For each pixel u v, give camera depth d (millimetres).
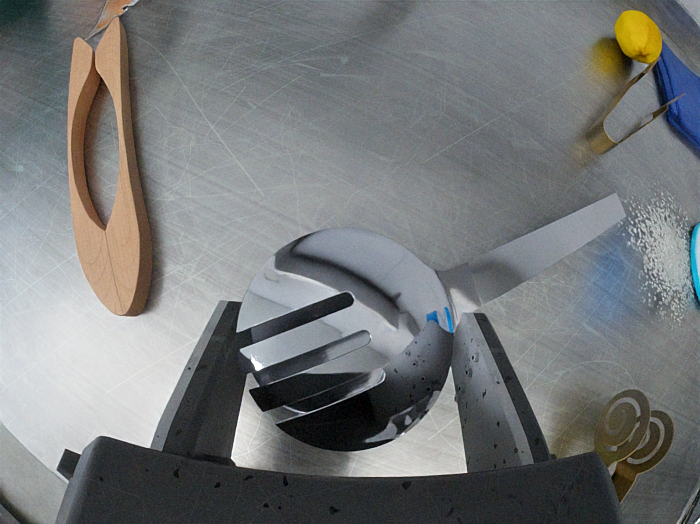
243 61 188
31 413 137
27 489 748
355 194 182
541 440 65
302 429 94
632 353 190
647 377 189
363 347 99
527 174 199
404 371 103
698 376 198
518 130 204
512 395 78
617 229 204
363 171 185
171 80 181
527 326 183
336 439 96
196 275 166
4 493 709
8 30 172
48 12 180
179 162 174
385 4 210
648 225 210
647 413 140
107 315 156
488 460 77
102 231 147
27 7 178
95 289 142
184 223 169
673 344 197
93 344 152
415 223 184
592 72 230
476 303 123
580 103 219
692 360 199
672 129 240
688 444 187
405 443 164
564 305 188
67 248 157
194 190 172
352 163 185
